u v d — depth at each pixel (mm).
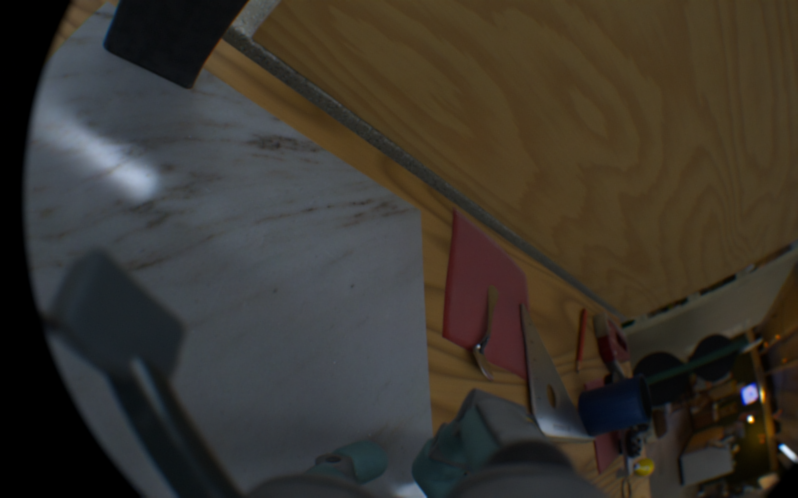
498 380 372
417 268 346
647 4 282
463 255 423
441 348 325
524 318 466
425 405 273
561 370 508
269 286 214
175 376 138
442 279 373
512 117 390
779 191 557
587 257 667
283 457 163
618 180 489
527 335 450
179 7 155
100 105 147
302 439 179
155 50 172
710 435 6748
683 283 870
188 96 210
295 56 307
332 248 273
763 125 409
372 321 273
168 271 161
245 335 185
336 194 301
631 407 444
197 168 201
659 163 466
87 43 141
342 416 210
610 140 426
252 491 51
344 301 260
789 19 267
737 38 301
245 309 193
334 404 211
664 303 986
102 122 147
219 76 241
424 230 385
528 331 458
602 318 718
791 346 5731
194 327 161
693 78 350
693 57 327
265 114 268
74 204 121
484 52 325
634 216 568
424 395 278
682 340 2400
